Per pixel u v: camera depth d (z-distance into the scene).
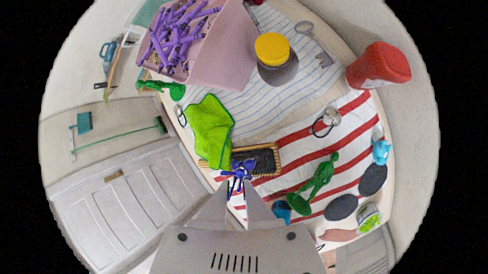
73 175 0.321
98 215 0.439
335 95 0.206
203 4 0.099
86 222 0.269
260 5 0.196
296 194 0.264
